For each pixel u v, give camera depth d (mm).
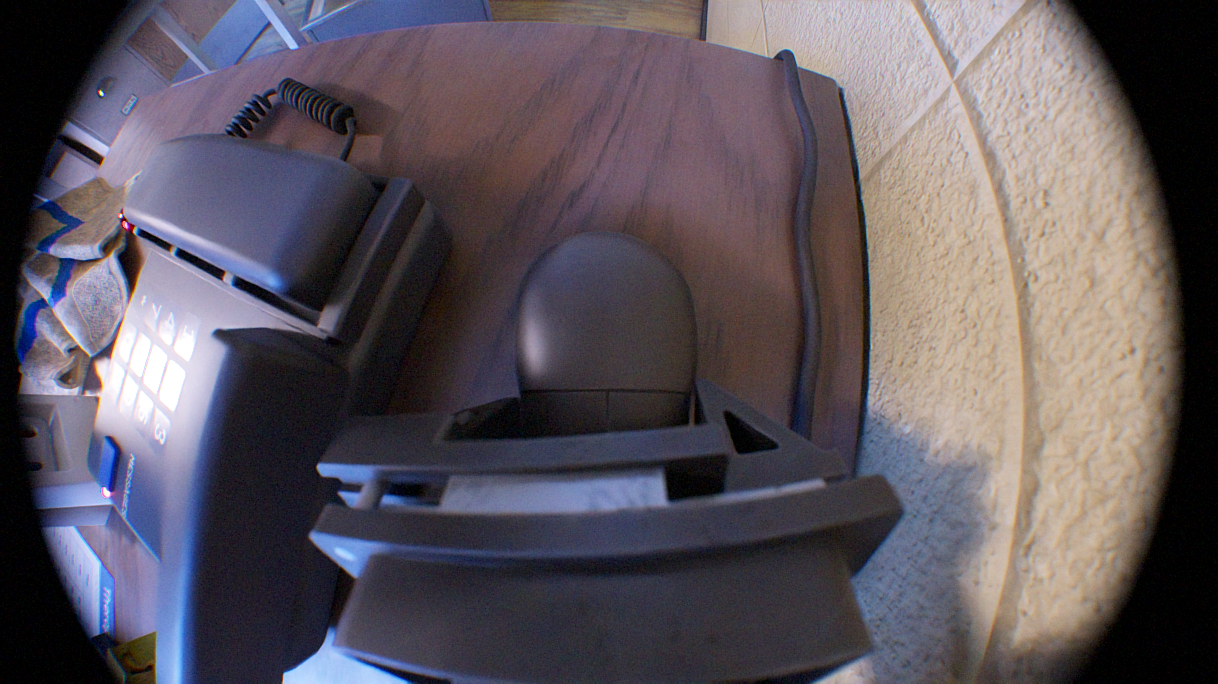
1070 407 52
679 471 63
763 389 143
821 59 213
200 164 85
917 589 87
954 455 90
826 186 163
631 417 106
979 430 81
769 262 154
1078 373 50
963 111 90
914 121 120
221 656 58
